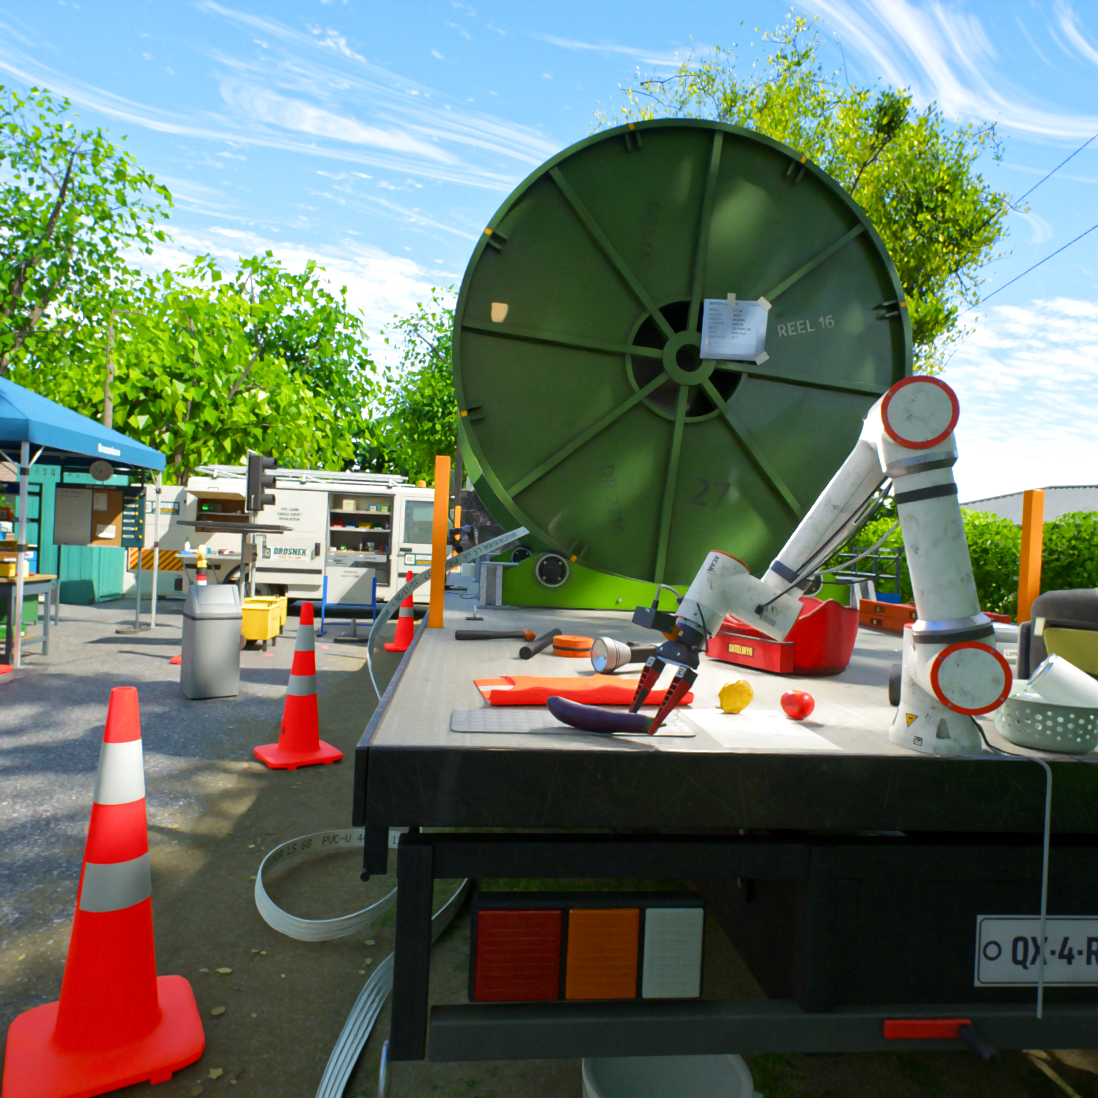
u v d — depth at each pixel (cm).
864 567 1352.8
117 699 192.5
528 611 364.0
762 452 401.1
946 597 125.0
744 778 125.3
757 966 160.3
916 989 138.9
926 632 126.6
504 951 129.0
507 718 145.3
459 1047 127.2
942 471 125.5
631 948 131.1
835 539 143.6
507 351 386.0
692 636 135.8
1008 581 1098.5
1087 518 1044.7
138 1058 188.3
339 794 391.8
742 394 399.4
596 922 130.4
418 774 119.6
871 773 127.6
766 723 152.8
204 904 273.3
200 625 586.0
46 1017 202.3
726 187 396.7
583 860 130.6
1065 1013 139.0
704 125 388.1
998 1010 138.4
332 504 1195.4
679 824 124.2
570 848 130.3
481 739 130.8
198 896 278.9
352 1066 191.1
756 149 398.0
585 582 381.8
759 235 399.0
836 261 403.6
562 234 388.0
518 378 386.8
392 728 135.5
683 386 390.5
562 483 390.1
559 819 122.1
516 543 856.5
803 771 126.3
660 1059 148.1
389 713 146.6
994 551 1085.0
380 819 119.1
